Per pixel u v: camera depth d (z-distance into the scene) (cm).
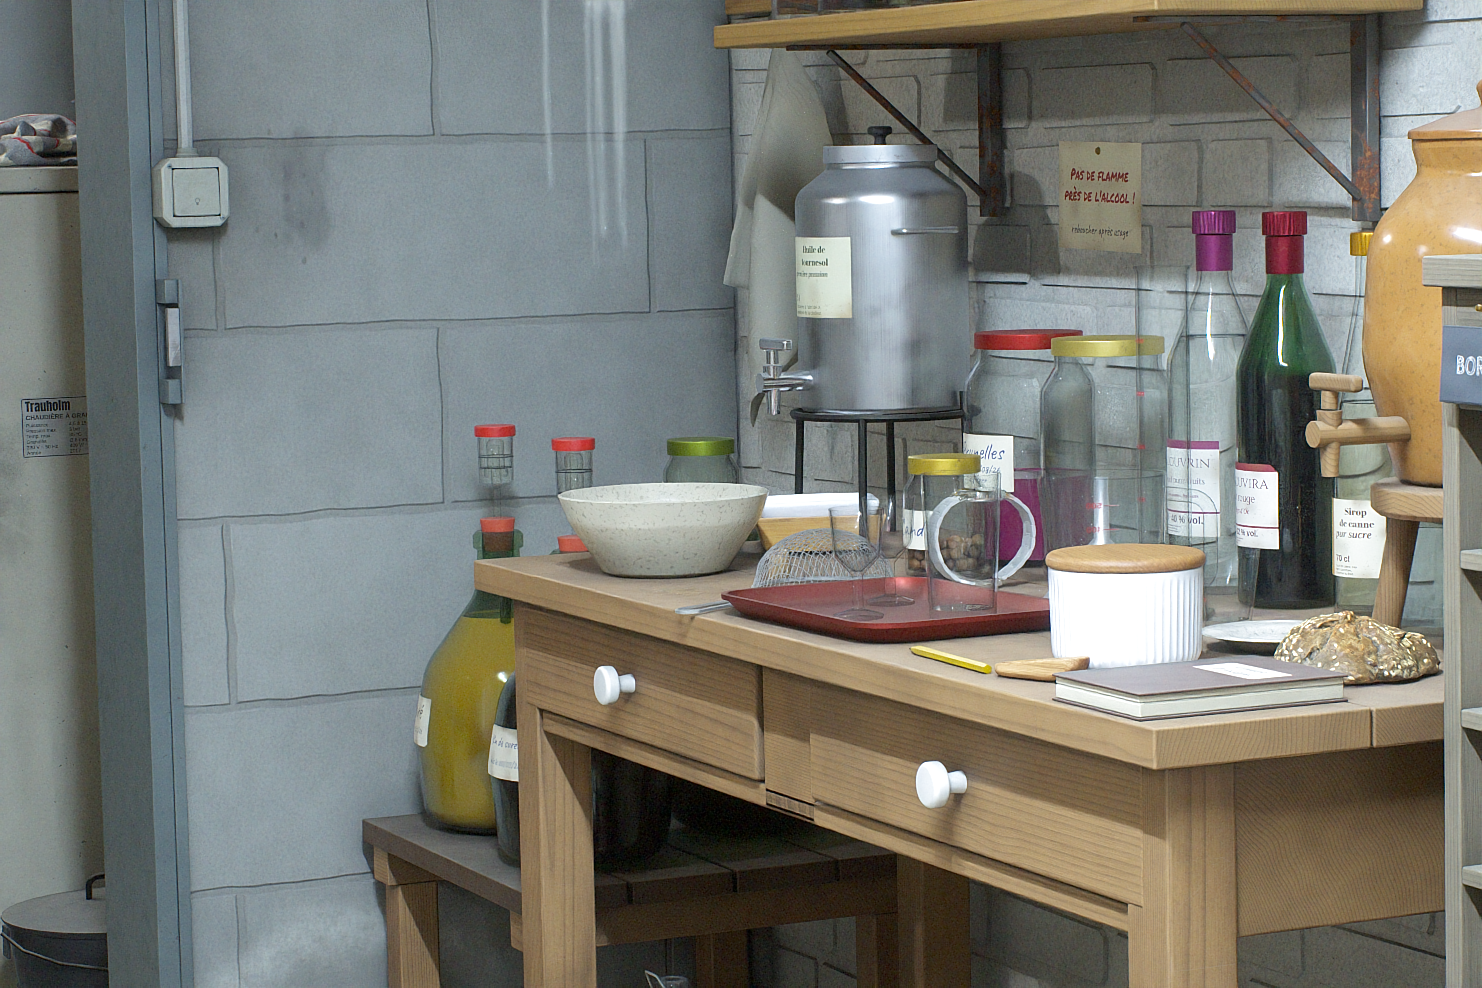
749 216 401.4
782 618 299.4
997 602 304.5
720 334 422.5
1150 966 250.3
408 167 405.5
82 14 405.3
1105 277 348.2
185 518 397.8
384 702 408.7
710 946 418.2
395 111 404.4
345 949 408.8
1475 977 247.9
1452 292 243.8
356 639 406.8
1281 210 321.3
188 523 398.0
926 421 383.1
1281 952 327.6
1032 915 368.0
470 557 411.7
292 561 403.2
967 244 355.4
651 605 316.8
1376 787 255.3
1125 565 262.7
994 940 376.3
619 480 418.5
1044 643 285.8
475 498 411.5
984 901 376.8
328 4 400.4
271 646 402.8
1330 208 314.5
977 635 290.8
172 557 397.0
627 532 332.3
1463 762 246.2
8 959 466.8
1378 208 306.7
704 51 419.2
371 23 402.6
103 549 410.2
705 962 419.7
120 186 395.6
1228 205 328.2
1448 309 244.3
